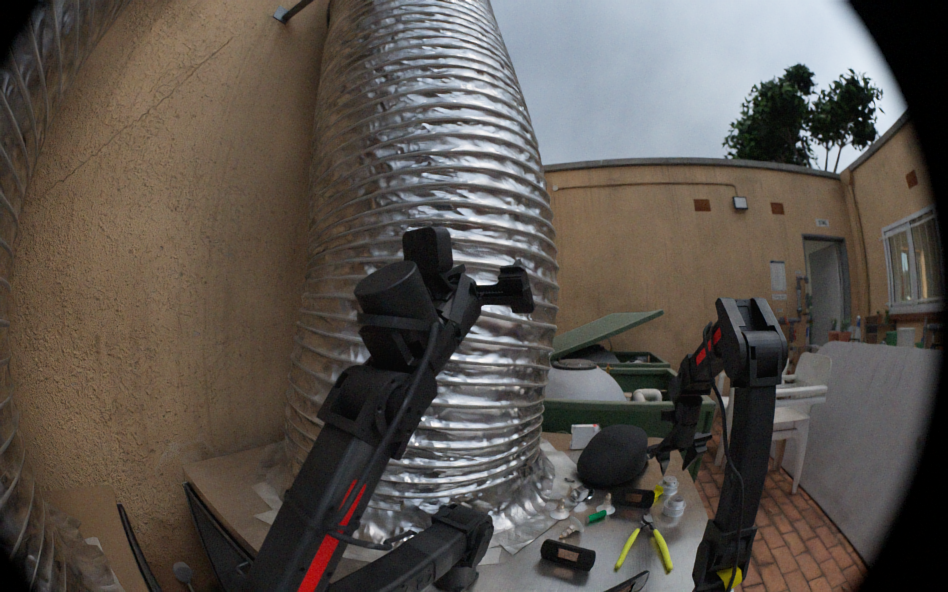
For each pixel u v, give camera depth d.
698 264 2.821
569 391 1.460
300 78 1.013
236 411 0.849
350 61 0.647
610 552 0.388
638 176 3.173
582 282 3.501
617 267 3.306
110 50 0.308
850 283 1.518
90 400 0.416
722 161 2.564
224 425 0.802
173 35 0.486
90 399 0.416
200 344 0.757
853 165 1.089
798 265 2.070
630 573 0.319
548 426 1.260
